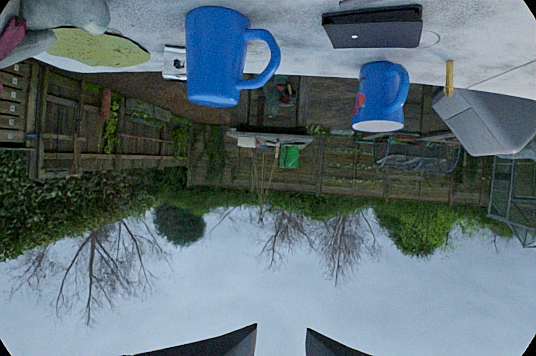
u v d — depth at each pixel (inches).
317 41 15.49
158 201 353.39
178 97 169.52
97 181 230.40
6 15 7.96
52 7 9.58
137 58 19.58
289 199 331.21
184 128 288.60
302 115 70.19
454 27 11.89
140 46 17.45
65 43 16.17
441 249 474.91
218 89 12.90
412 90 117.11
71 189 188.26
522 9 8.71
